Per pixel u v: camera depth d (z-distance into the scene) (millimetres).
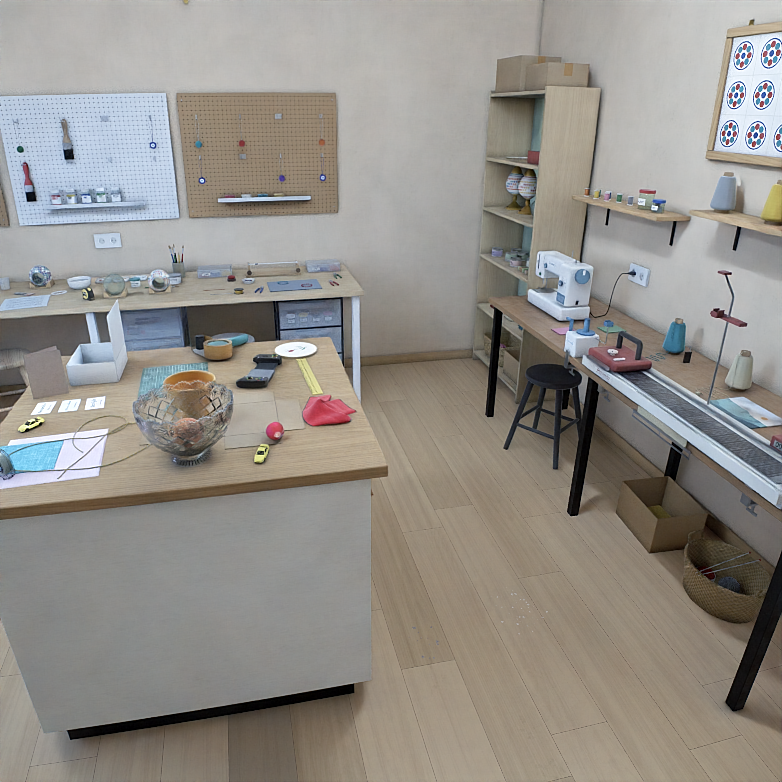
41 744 1753
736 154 2365
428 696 1939
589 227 3512
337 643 1803
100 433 1690
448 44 3736
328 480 1528
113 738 1782
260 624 1708
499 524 2772
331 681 1864
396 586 2403
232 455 1589
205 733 1807
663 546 2578
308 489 1562
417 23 3649
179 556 1558
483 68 3840
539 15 3780
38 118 3385
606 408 3513
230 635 1701
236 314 4132
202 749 1759
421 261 4272
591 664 2052
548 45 3744
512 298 3468
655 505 2867
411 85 3788
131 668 1672
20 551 1451
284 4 3452
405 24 3636
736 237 2439
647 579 2436
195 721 1844
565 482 3090
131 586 1562
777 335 2294
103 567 1521
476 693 1949
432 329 4502
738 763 1709
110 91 3433
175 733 1804
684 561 2534
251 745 1775
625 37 3002
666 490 2830
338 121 3780
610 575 2460
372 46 3647
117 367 2009
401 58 3711
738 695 1841
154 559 1545
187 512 1511
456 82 3839
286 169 3807
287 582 1669
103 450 1605
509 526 2758
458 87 3854
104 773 1680
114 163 3572
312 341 2382
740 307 2464
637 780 1673
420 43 3699
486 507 2892
